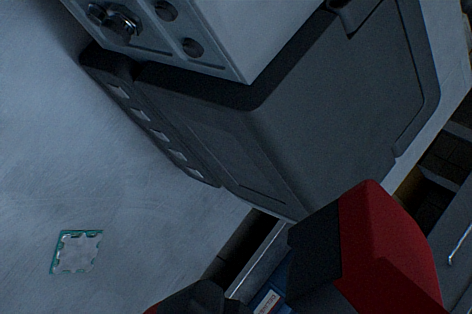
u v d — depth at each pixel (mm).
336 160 357
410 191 1960
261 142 314
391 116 380
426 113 413
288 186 357
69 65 385
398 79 366
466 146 2384
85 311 497
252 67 293
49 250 442
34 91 376
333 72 315
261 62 296
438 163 2414
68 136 409
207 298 96
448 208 1614
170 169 493
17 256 423
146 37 325
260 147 322
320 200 365
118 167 453
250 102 291
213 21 262
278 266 1958
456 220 1586
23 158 392
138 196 481
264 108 290
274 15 287
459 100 479
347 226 75
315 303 74
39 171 405
